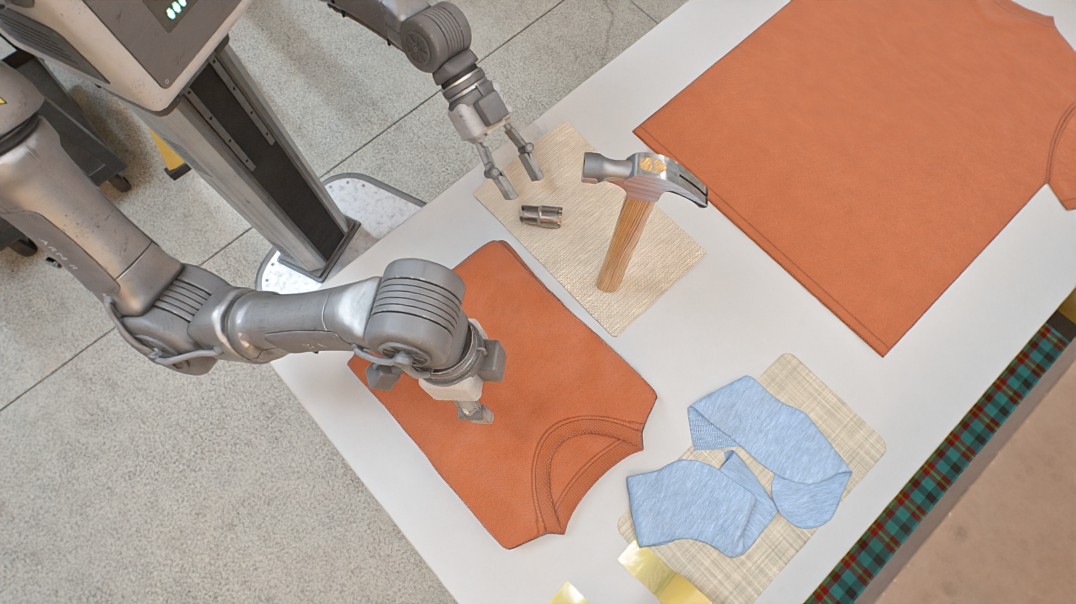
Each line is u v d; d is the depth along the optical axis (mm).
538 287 814
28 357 1630
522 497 736
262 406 1593
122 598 1447
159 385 1609
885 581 656
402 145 1846
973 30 998
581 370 785
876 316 840
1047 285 861
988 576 649
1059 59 980
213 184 1048
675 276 858
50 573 1463
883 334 831
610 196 897
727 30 1000
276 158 1074
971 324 842
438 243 876
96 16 471
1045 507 671
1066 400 709
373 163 1825
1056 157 923
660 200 900
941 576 648
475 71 765
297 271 1428
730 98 953
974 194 902
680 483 768
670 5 2023
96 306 1677
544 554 745
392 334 438
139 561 1472
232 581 1460
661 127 935
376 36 1975
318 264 1393
